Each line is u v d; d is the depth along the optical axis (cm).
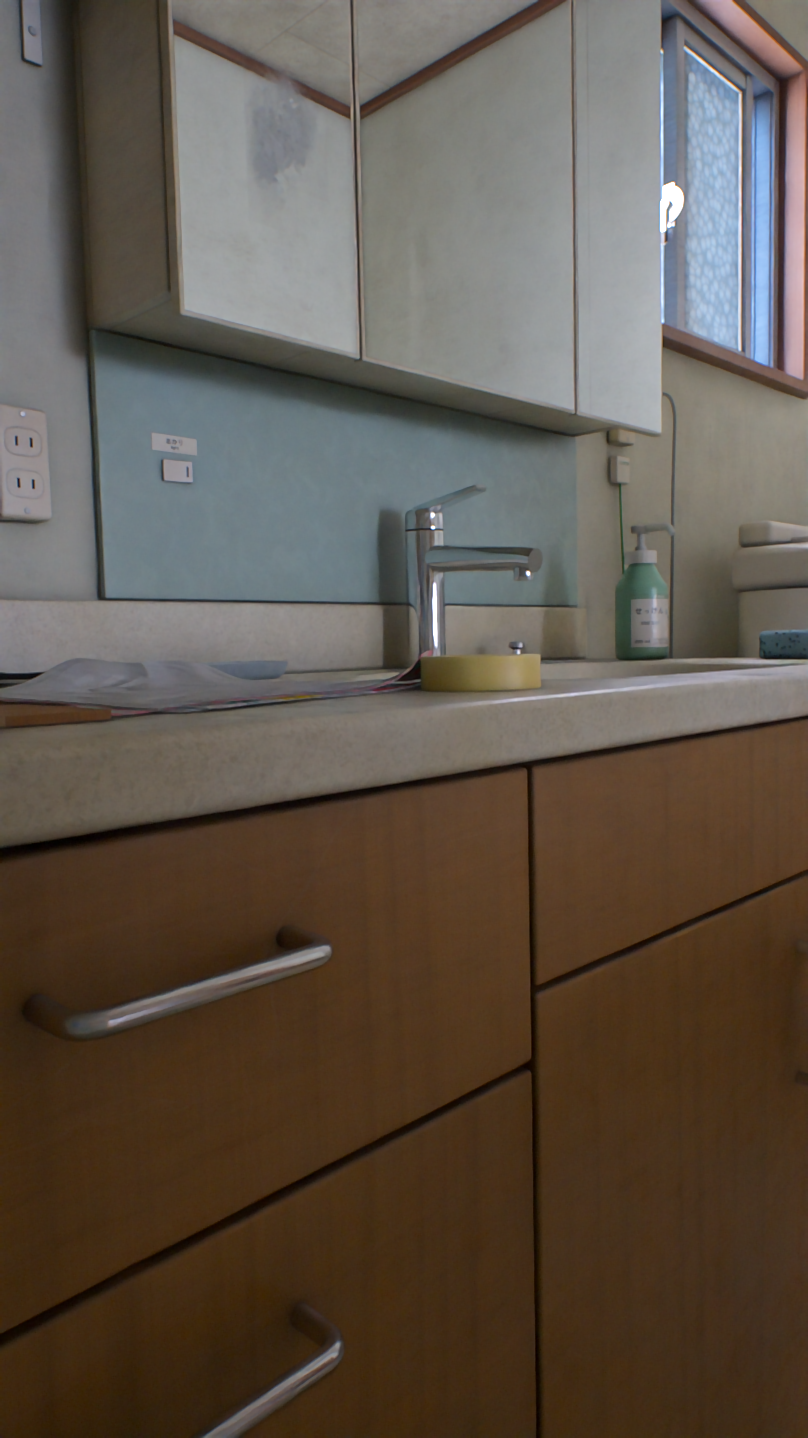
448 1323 50.7
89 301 88.8
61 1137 35.2
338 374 106.2
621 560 153.3
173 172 78.4
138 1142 37.4
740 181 189.3
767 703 71.5
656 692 60.7
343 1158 45.9
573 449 141.2
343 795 45.0
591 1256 60.0
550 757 54.0
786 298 197.1
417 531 110.9
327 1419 44.9
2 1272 33.8
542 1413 57.1
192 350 96.4
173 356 94.6
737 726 69.5
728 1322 73.6
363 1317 46.3
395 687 60.6
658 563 161.1
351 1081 45.1
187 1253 39.2
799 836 79.2
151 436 93.3
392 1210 47.4
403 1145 47.8
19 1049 33.9
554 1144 56.7
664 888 64.4
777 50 184.5
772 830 75.7
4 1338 34.4
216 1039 39.7
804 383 191.0
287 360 100.3
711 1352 71.8
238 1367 41.2
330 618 109.2
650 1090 64.2
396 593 117.1
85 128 87.1
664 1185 66.0
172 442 94.8
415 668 63.9
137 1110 37.3
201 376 96.9
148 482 93.2
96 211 86.8
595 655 149.3
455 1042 50.2
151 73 79.3
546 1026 55.7
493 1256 53.1
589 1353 60.2
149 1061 37.6
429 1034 48.8
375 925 45.8
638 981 62.6
